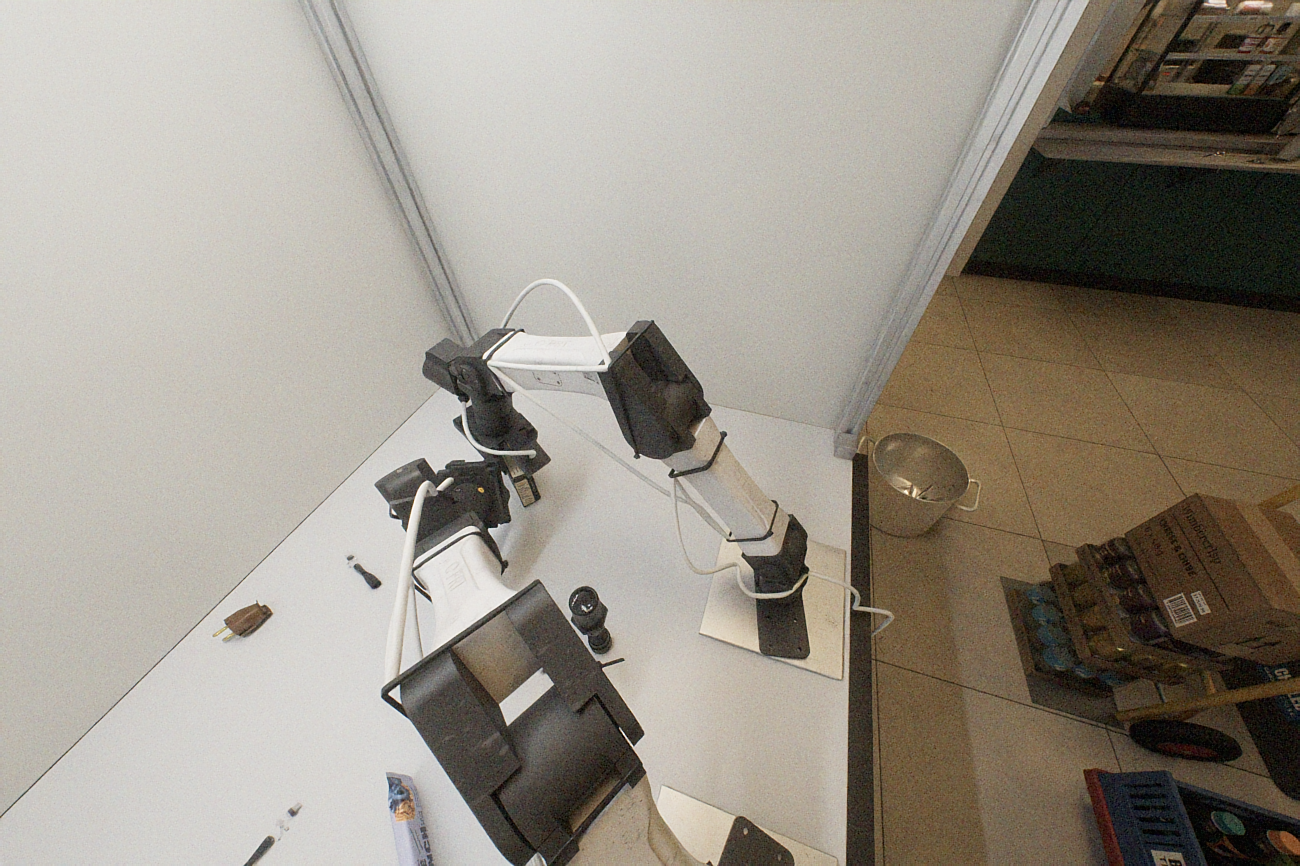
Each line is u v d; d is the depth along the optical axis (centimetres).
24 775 49.0
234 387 60.0
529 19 53.7
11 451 43.1
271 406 65.1
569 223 72.6
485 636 25.6
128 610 54.5
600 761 23.9
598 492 77.7
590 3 50.8
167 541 56.7
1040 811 111.0
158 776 50.3
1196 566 94.9
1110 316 271.3
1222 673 131.5
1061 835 107.9
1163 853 87.6
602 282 79.3
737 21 48.0
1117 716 123.1
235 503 63.4
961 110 47.6
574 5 51.4
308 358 68.7
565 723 24.0
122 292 47.8
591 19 51.8
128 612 54.5
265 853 45.8
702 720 53.7
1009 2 41.1
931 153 51.1
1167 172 240.5
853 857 45.4
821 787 49.2
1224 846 87.8
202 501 59.4
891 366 69.1
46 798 49.0
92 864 45.3
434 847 46.0
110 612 52.9
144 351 50.6
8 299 40.9
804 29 46.8
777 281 68.7
